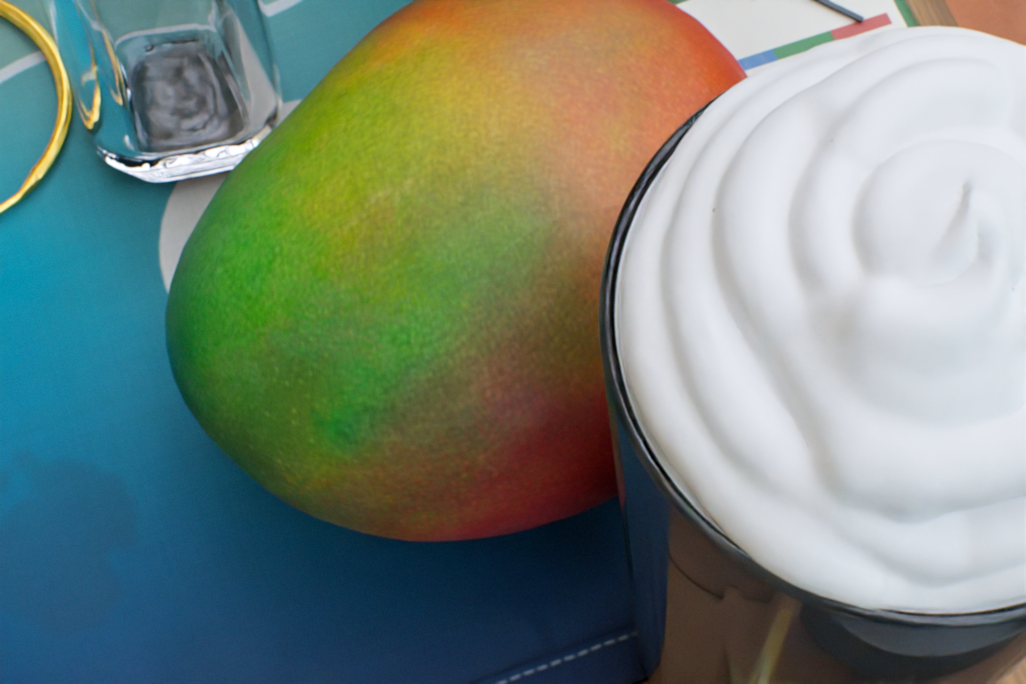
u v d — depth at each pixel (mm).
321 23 530
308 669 461
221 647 464
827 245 296
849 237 296
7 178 516
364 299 409
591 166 411
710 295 306
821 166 302
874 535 297
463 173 410
